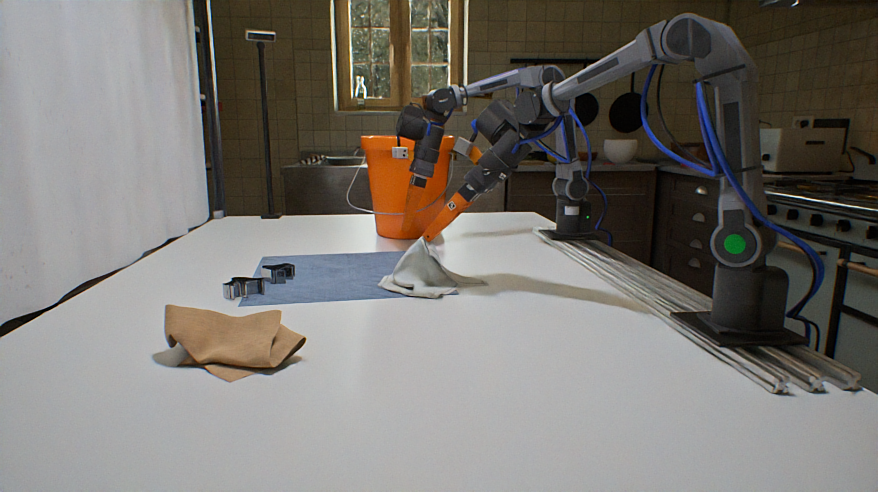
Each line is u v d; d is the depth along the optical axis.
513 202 3.394
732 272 0.767
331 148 3.899
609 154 3.559
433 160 1.334
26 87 0.936
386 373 0.707
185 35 1.688
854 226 1.955
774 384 0.655
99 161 1.163
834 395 0.652
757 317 0.772
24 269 0.924
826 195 2.120
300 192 3.268
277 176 3.921
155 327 0.870
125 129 1.289
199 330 0.744
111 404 0.629
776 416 0.604
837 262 1.923
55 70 1.036
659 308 0.912
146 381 0.685
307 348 0.787
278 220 1.871
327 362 0.740
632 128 3.930
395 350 0.780
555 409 0.617
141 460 0.523
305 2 3.706
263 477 0.497
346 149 3.907
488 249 1.428
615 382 0.683
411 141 1.455
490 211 3.364
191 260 1.307
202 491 0.479
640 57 0.822
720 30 0.740
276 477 0.497
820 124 2.802
